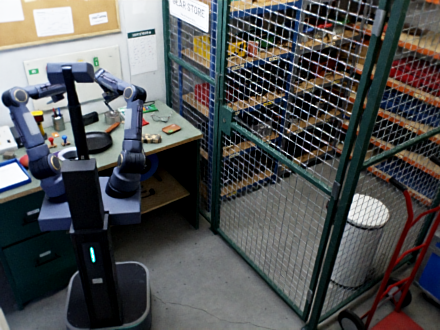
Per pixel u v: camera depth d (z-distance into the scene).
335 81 3.646
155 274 2.958
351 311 2.543
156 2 2.830
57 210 2.011
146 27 2.875
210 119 2.835
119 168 2.048
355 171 1.897
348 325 2.559
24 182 2.286
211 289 2.870
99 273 2.092
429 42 3.289
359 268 2.812
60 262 2.657
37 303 2.735
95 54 2.745
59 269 2.681
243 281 2.935
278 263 3.083
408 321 2.719
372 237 2.651
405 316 2.749
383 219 2.628
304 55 3.695
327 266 2.273
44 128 2.785
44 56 2.578
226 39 2.402
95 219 1.913
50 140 2.563
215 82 2.606
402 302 2.723
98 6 2.609
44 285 2.704
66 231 2.560
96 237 1.956
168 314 2.699
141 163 2.046
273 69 3.540
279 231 3.358
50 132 2.747
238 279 2.948
